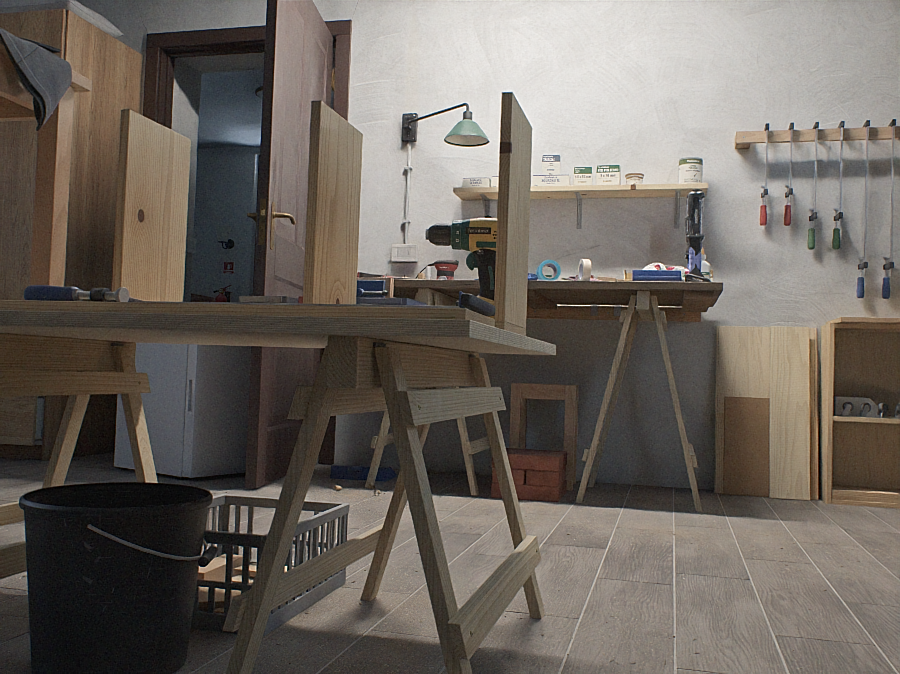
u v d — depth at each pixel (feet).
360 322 3.457
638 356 12.298
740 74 12.137
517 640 4.892
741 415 11.639
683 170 11.854
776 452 11.382
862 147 11.697
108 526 3.893
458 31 13.187
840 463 11.557
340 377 3.607
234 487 10.534
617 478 12.295
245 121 23.329
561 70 12.767
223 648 4.573
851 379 11.571
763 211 11.848
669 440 12.139
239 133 24.564
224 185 26.332
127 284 5.001
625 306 12.280
